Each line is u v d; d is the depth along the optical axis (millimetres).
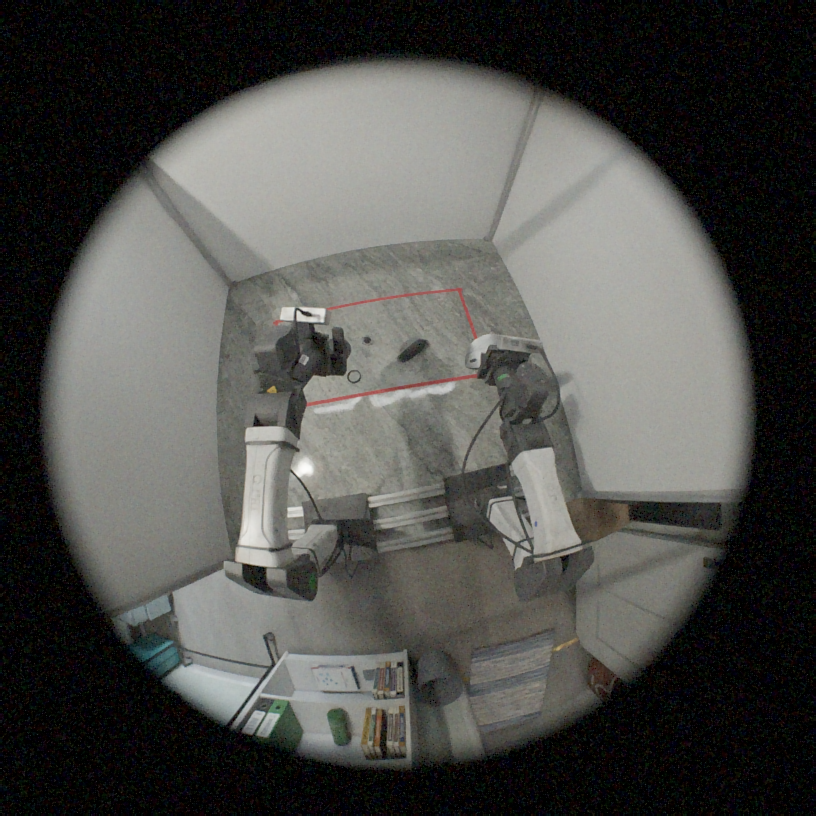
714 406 259
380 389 815
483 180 681
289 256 907
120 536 309
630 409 495
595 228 440
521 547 355
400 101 391
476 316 880
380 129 474
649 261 331
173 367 588
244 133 379
